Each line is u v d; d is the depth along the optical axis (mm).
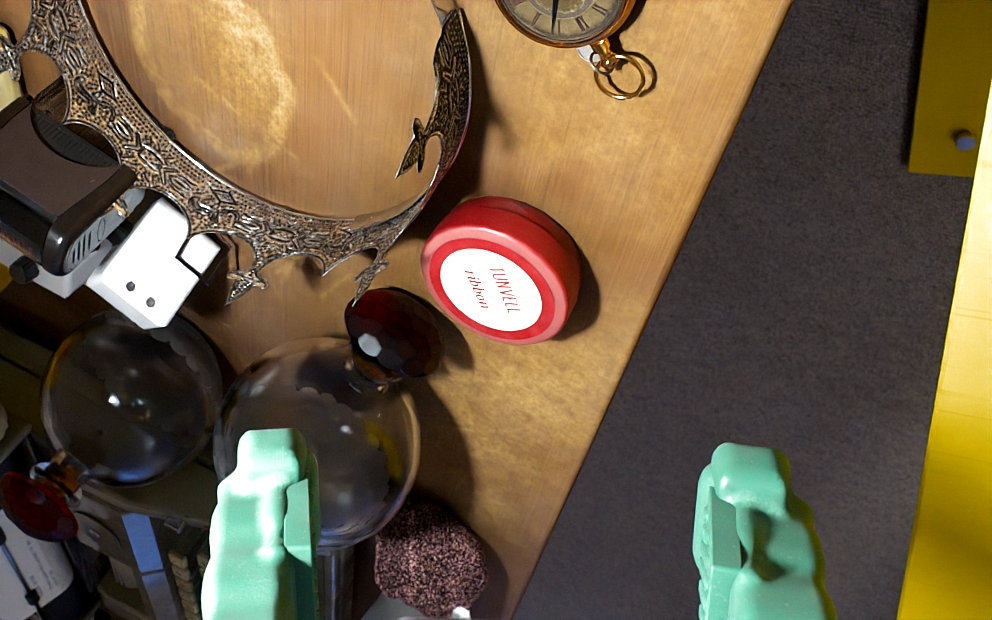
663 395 1497
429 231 393
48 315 637
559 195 346
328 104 373
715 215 1222
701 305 1334
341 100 368
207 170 434
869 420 1322
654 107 302
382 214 391
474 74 328
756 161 1141
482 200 360
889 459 1352
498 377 436
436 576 514
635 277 354
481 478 502
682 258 1295
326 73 363
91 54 409
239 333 527
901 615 489
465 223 350
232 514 201
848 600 1608
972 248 337
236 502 206
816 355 1292
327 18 344
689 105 295
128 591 738
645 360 1464
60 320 633
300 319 486
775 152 1120
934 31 933
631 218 336
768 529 190
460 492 523
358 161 386
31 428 594
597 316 377
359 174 391
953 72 950
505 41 313
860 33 982
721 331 1348
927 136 1005
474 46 320
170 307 445
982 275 342
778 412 1398
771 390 1376
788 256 1208
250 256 471
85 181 405
